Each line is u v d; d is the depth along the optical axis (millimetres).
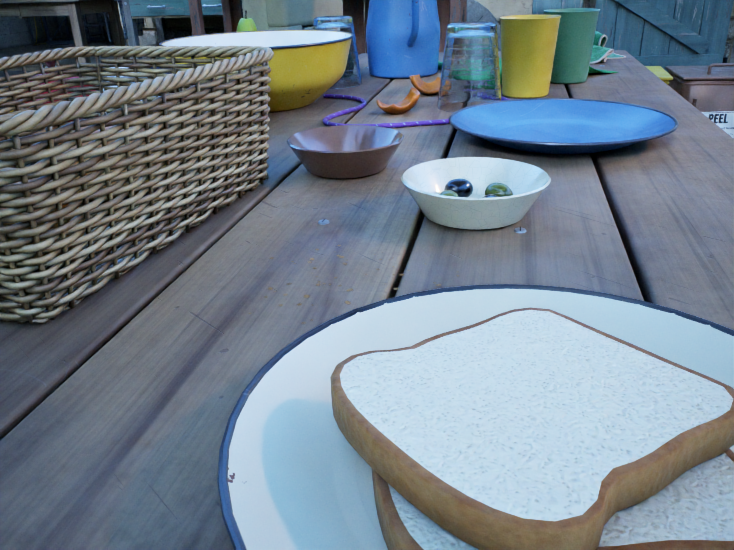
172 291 383
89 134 349
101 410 280
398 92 974
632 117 704
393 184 559
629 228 449
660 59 4407
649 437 200
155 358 316
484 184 513
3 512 228
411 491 192
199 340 330
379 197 528
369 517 215
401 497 198
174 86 405
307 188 557
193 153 449
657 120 671
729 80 2487
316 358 280
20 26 10579
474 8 4504
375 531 209
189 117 431
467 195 496
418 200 459
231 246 443
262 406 248
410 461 192
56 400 287
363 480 231
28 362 317
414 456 195
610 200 520
